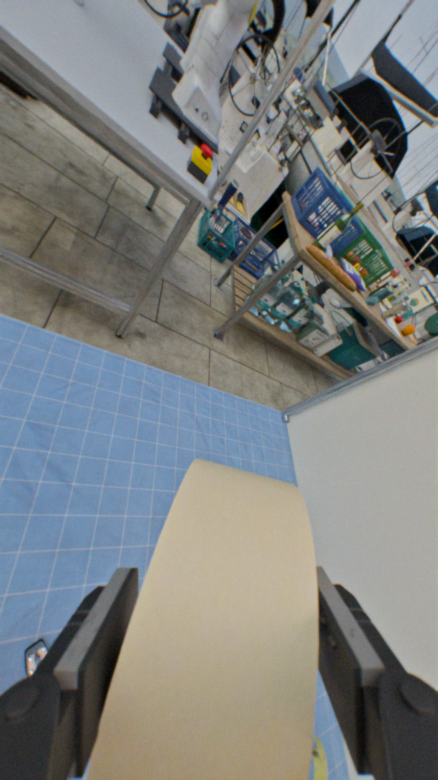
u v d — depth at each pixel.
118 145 0.769
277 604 0.073
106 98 0.735
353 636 0.063
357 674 0.056
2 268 1.237
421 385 0.563
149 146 0.773
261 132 4.685
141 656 0.066
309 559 0.082
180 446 0.563
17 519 0.358
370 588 0.537
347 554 0.589
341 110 7.057
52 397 0.450
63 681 0.056
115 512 0.434
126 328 1.404
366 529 0.572
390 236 6.643
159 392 0.589
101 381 0.516
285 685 0.065
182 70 1.222
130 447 0.496
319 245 1.549
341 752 0.497
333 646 0.065
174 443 0.557
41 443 0.412
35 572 0.348
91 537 0.400
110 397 0.514
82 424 0.461
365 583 0.546
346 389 0.695
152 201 2.147
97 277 1.560
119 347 1.446
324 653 0.072
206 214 2.636
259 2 0.839
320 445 0.718
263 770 0.060
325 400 0.745
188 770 0.061
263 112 0.705
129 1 1.292
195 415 0.625
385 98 6.356
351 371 2.818
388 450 0.580
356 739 0.056
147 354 1.544
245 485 0.107
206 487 0.100
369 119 6.994
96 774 0.062
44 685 0.052
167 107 1.002
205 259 2.425
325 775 0.438
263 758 0.060
